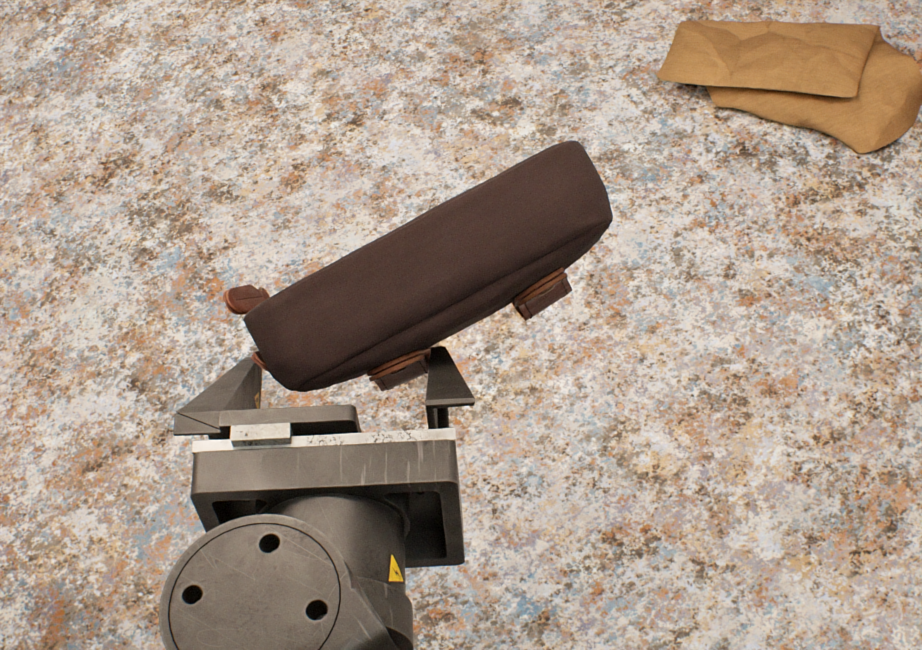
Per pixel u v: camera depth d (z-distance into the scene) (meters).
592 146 0.972
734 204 0.926
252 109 1.039
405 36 1.062
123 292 0.954
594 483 0.821
